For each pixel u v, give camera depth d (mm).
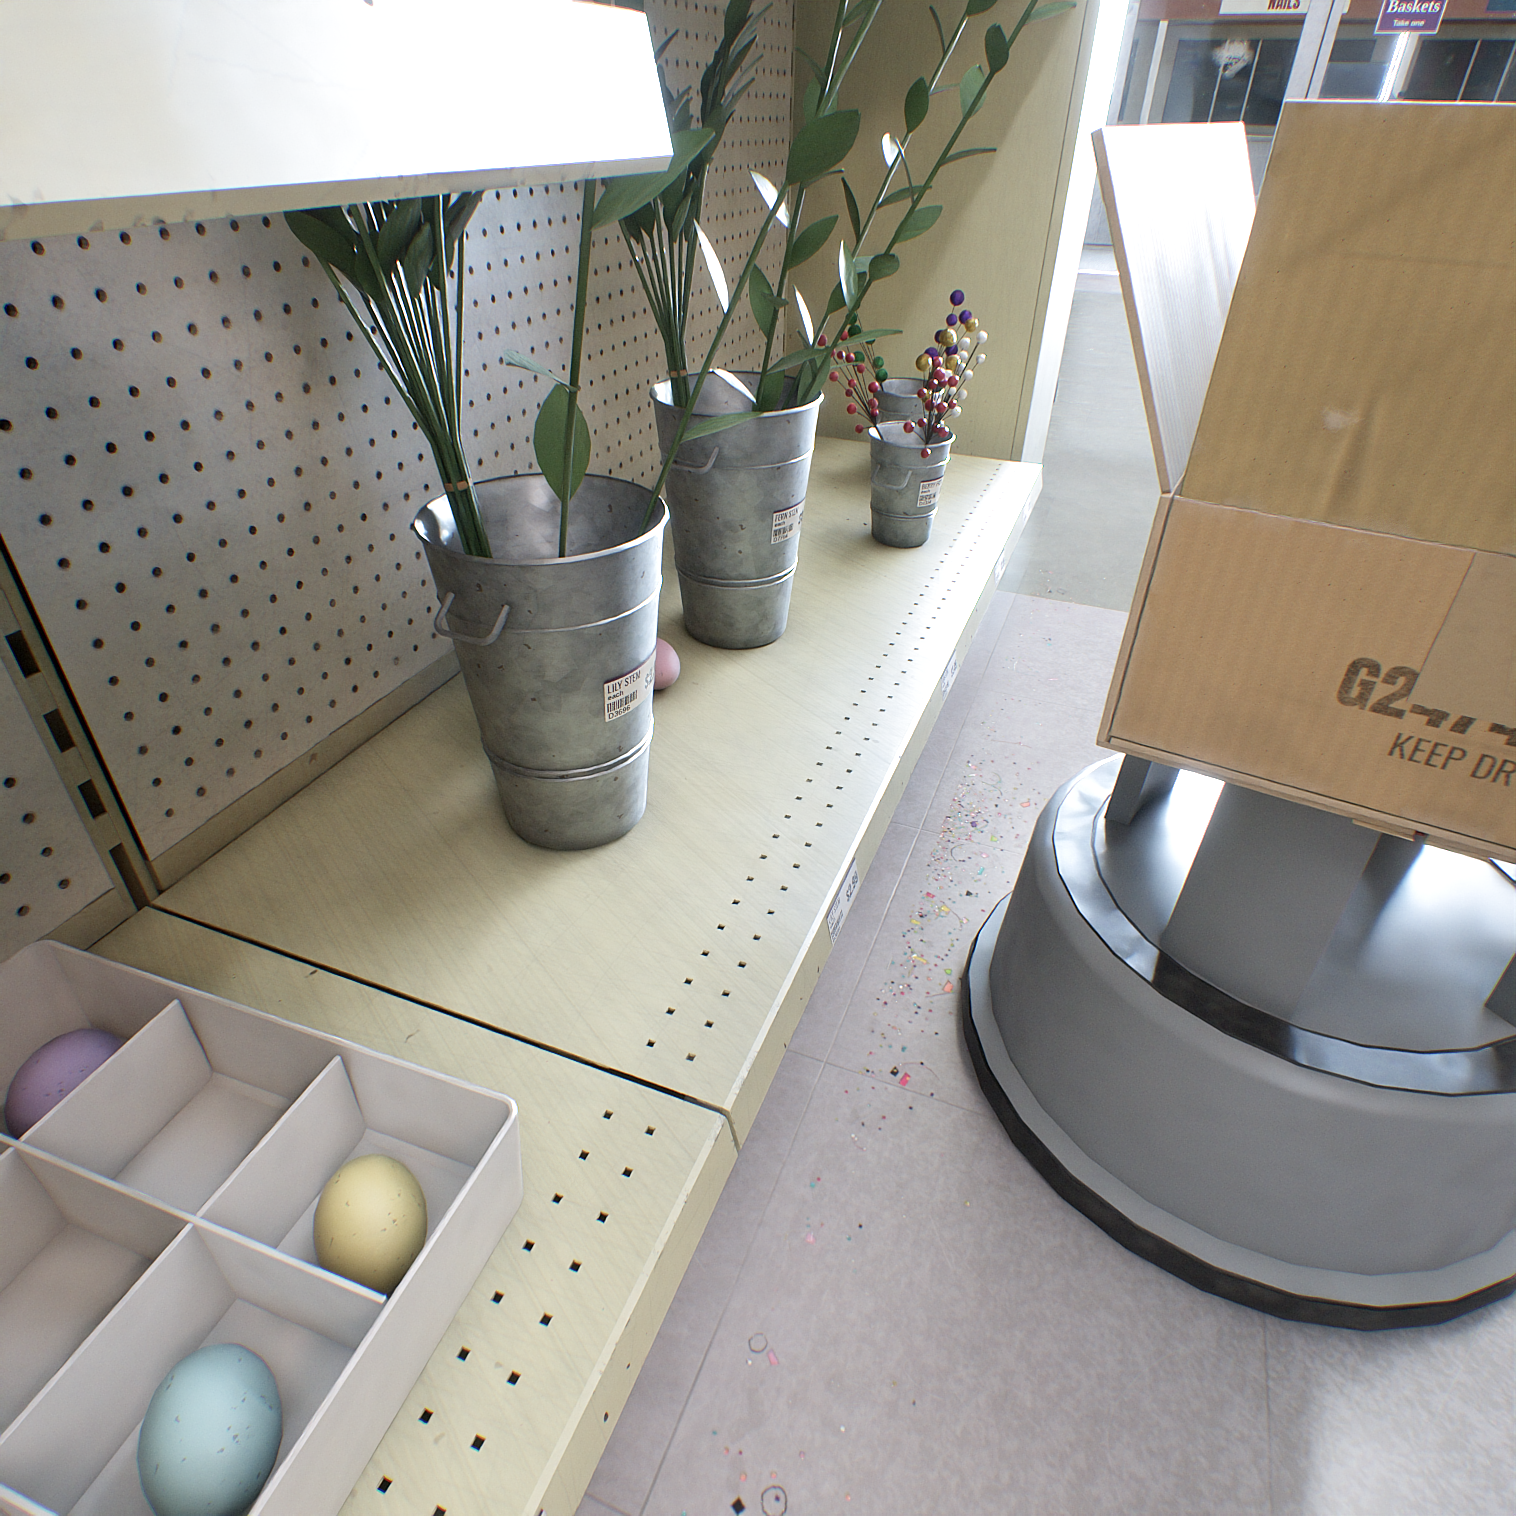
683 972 592
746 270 562
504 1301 428
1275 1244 563
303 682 718
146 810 617
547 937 614
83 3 126
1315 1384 544
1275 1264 567
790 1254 600
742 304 1309
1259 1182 546
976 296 1412
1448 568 342
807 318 881
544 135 214
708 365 580
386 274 517
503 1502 367
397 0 174
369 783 748
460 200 535
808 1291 582
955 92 1290
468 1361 407
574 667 582
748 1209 624
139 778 607
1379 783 390
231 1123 495
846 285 773
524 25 207
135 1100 471
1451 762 373
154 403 562
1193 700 412
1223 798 521
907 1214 623
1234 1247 574
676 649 940
